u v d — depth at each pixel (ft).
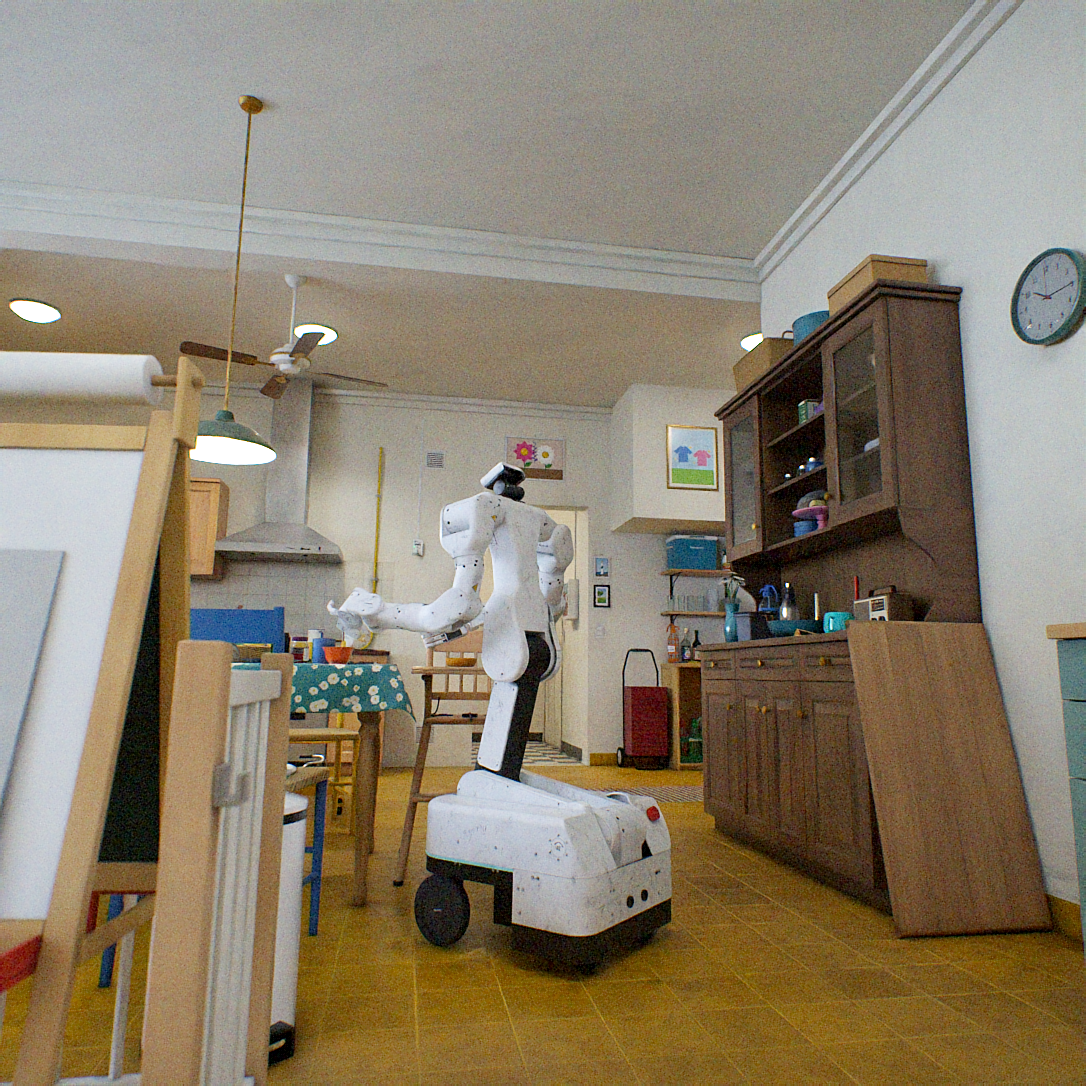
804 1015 5.955
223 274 16.177
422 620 7.757
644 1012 5.973
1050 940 7.751
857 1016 5.949
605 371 21.077
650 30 9.935
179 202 13.574
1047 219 8.541
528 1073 5.037
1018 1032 5.712
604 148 12.168
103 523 3.402
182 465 3.677
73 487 3.456
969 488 9.486
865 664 8.687
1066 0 8.411
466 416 23.354
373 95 11.113
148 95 11.167
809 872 10.195
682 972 6.791
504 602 8.035
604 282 14.982
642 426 21.718
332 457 22.486
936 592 9.225
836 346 10.687
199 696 2.803
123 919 3.124
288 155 12.426
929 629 8.979
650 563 23.610
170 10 9.724
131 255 14.039
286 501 21.237
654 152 12.247
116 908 6.457
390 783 18.227
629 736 21.809
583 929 6.556
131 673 3.193
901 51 10.218
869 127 11.562
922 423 9.517
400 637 22.019
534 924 6.745
